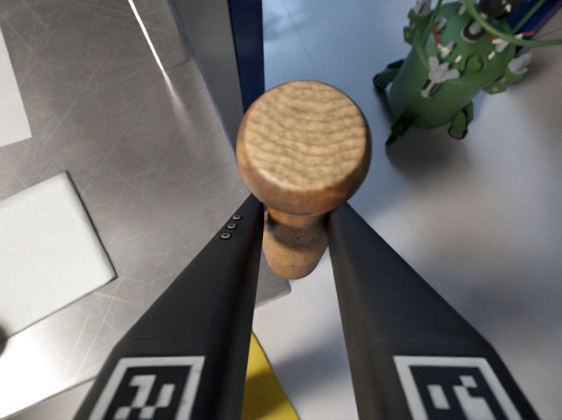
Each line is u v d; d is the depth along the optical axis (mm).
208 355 62
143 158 362
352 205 1290
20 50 392
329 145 75
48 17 403
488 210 1292
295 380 1139
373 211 1285
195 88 384
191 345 64
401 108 1247
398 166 1331
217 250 95
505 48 1032
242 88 907
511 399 54
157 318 71
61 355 315
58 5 407
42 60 389
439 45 1001
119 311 324
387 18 1498
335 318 1188
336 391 1133
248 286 91
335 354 1160
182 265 335
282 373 1144
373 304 73
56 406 1115
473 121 1382
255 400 1112
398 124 1282
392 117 1383
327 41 1467
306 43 1464
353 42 1467
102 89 382
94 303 326
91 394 57
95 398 56
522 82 1426
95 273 331
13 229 339
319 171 74
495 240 1264
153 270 334
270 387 1122
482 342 63
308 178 73
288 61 1441
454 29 1026
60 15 404
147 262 336
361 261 87
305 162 74
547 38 1396
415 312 70
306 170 74
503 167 1335
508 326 1192
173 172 359
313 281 1218
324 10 1505
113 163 361
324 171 74
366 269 84
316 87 79
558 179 1325
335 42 1467
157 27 337
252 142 76
